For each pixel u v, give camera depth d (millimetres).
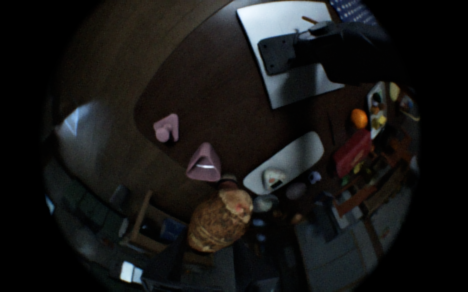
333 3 120
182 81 247
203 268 1370
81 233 1118
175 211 1907
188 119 294
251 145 338
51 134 937
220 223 99
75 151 1210
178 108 279
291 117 299
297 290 2119
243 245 110
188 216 1991
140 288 1289
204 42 207
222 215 101
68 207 991
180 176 1445
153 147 1221
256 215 1699
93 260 919
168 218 1589
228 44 212
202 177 330
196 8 604
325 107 283
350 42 66
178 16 625
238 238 115
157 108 274
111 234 1634
